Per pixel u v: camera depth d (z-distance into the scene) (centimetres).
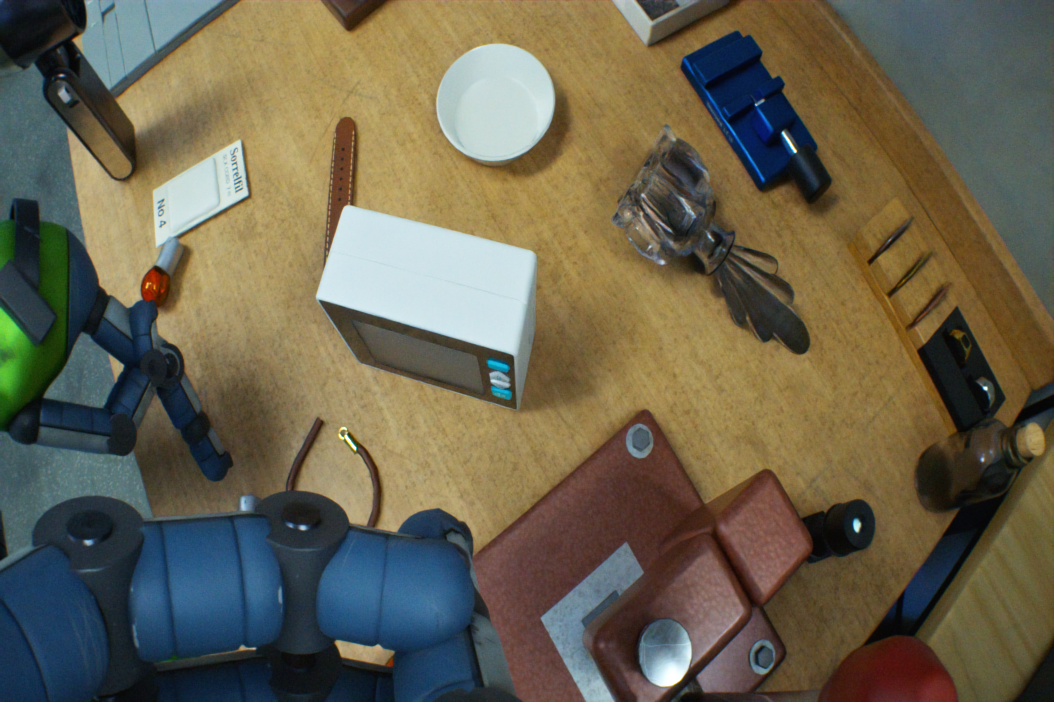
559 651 30.5
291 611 8.3
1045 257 33.6
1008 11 29.2
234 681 8.3
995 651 28.8
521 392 35.0
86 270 24.4
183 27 45.4
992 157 34.8
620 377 36.8
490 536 34.3
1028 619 29.1
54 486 113.2
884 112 39.5
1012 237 35.7
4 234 20.8
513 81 42.8
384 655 32.4
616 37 44.5
